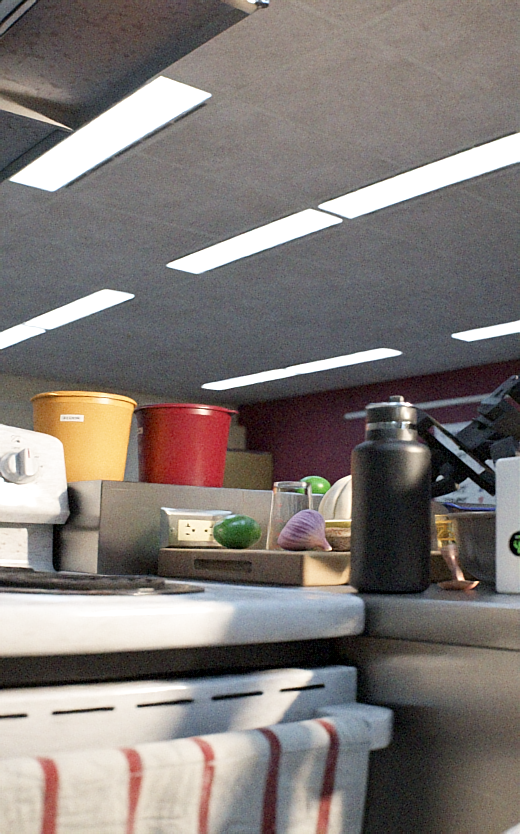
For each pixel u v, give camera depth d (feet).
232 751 1.816
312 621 2.247
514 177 11.154
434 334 19.952
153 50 3.788
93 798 1.586
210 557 3.359
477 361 22.756
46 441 3.783
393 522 2.579
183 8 3.439
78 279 16.111
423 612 2.260
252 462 28.250
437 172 11.146
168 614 1.980
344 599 2.346
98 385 27.211
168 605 1.999
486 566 2.913
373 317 18.562
